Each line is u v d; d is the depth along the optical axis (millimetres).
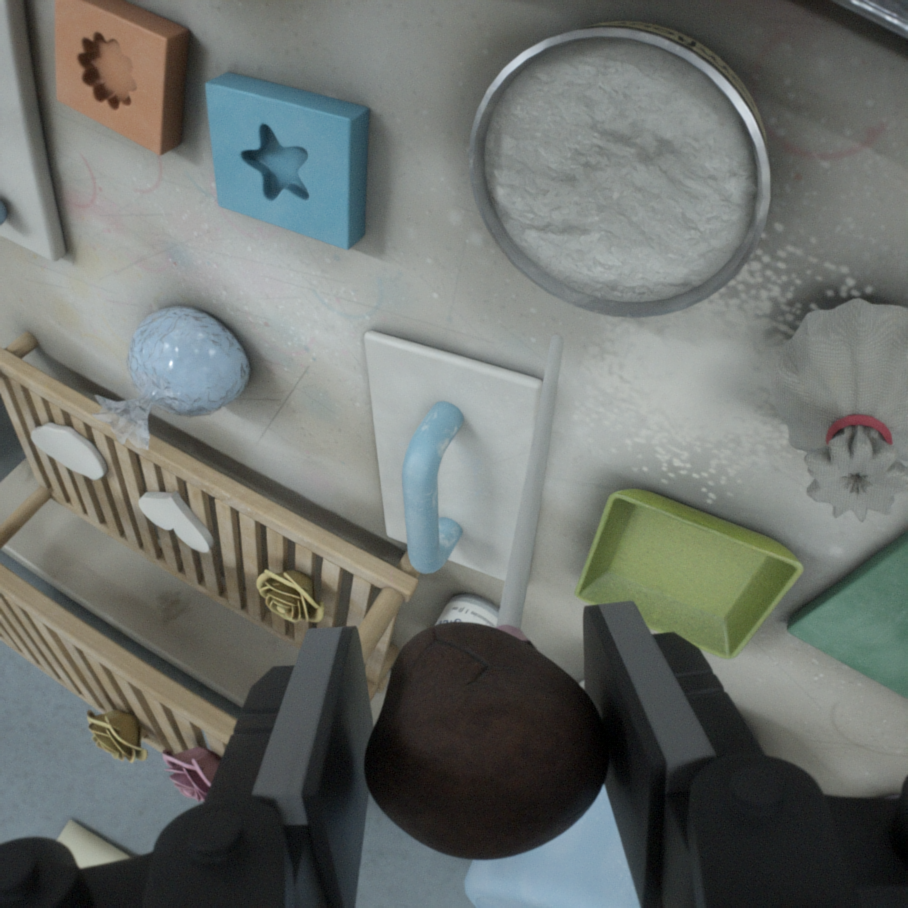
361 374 354
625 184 211
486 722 75
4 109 317
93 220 365
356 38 235
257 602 521
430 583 461
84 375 484
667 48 172
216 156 280
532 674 88
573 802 80
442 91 236
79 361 474
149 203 337
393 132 255
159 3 255
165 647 560
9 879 52
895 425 197
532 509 132
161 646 559
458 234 274
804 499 284
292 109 250
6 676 535
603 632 91
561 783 78
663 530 326
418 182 265
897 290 211
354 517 447
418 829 82
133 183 332
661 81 182
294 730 77
